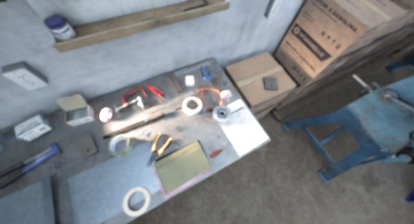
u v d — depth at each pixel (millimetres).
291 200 1573
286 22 1313
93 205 733
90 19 615
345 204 1595
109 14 631
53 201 729
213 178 1608
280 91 1228
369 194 1655
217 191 1558
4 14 517
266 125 1915
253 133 951
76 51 716
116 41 766
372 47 1449
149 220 1414
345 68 1701
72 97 837
